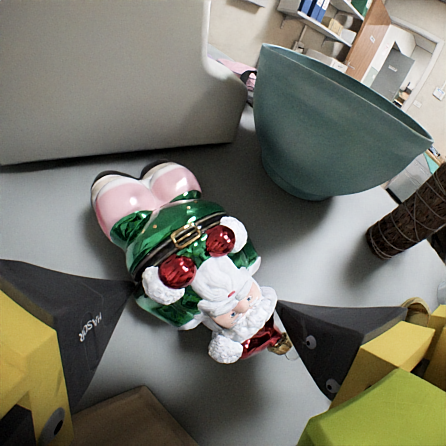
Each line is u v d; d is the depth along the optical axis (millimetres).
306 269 102
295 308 55
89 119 82
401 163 81
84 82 67
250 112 254
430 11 1205
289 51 167
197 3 73
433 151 1403
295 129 91
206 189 131
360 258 117
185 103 115
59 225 60
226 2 1052
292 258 106
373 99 175
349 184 97
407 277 104
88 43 56
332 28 1366
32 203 53
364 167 83
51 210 62
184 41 86
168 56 87
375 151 75
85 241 65
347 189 103
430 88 1594
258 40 1433
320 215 144
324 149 86
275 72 90
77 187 85
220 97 126
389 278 103
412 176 1520
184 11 73
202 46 94
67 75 57
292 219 133
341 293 90
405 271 110
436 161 1263
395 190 1701
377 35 1821
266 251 106
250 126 223
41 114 56
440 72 1413
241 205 130
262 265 97
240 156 173
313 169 99
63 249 51
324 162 91
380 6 1414
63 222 63
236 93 130
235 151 177
